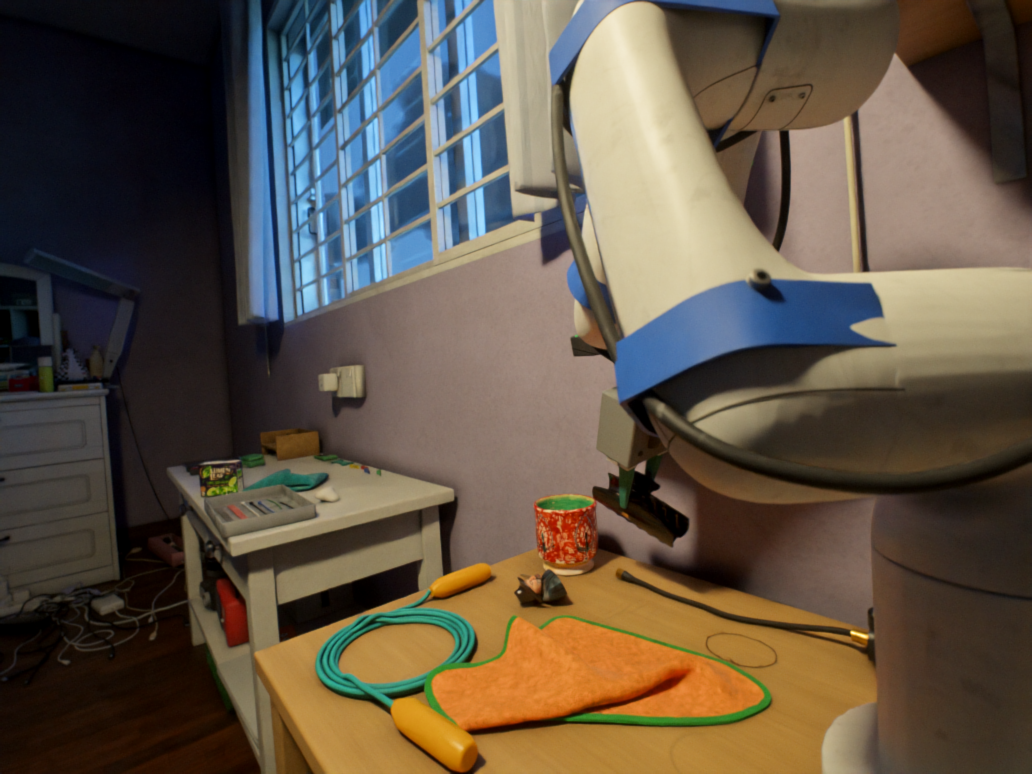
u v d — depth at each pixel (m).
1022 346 0.148
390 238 1.298
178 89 2.734
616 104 0.201
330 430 1.627
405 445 1.235
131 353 2.574
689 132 0.178
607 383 0.740
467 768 0.338
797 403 0.142
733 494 0.166
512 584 0.640
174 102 2.721
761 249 0.157
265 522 0.836
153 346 2.636
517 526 0.920
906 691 0.188
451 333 1.049
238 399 2.675
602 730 0.374
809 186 0.517
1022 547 0.159
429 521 1.039
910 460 0.149
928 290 0.158
